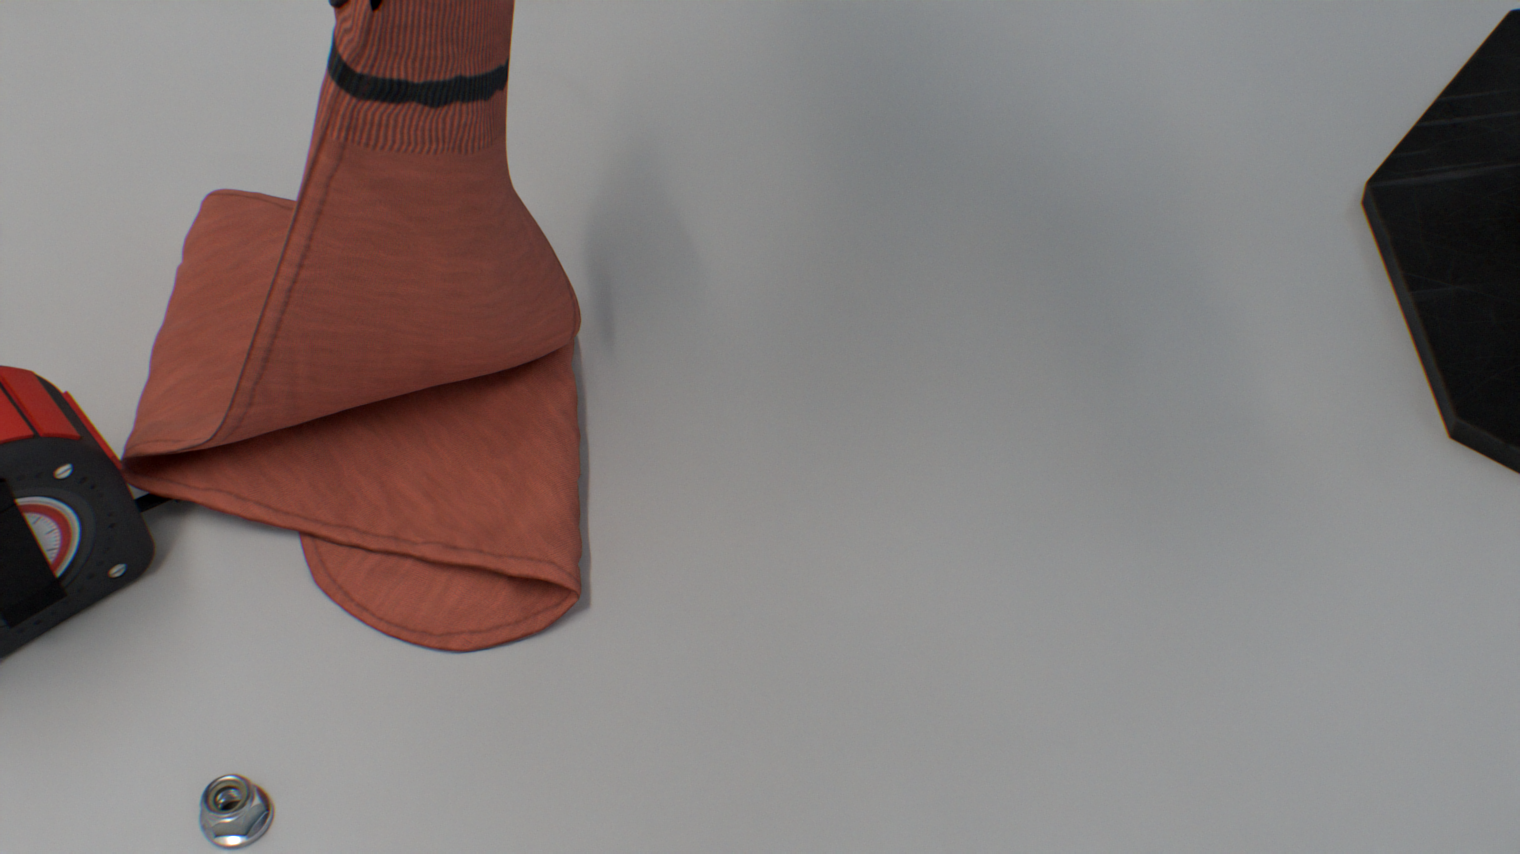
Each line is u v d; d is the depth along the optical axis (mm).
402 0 546
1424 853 569
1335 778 582
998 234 690
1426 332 650
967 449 645
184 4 763
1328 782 581
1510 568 615
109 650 620
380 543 630
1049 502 634
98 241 704
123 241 704
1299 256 680
